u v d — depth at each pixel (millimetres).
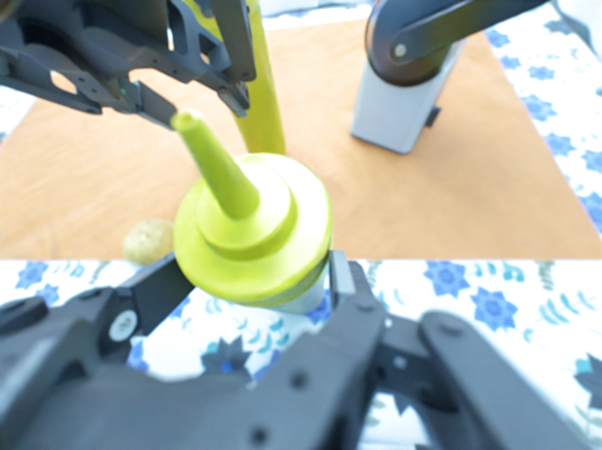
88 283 323
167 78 514
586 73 383
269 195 81
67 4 77
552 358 231
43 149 456
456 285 269
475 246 284
